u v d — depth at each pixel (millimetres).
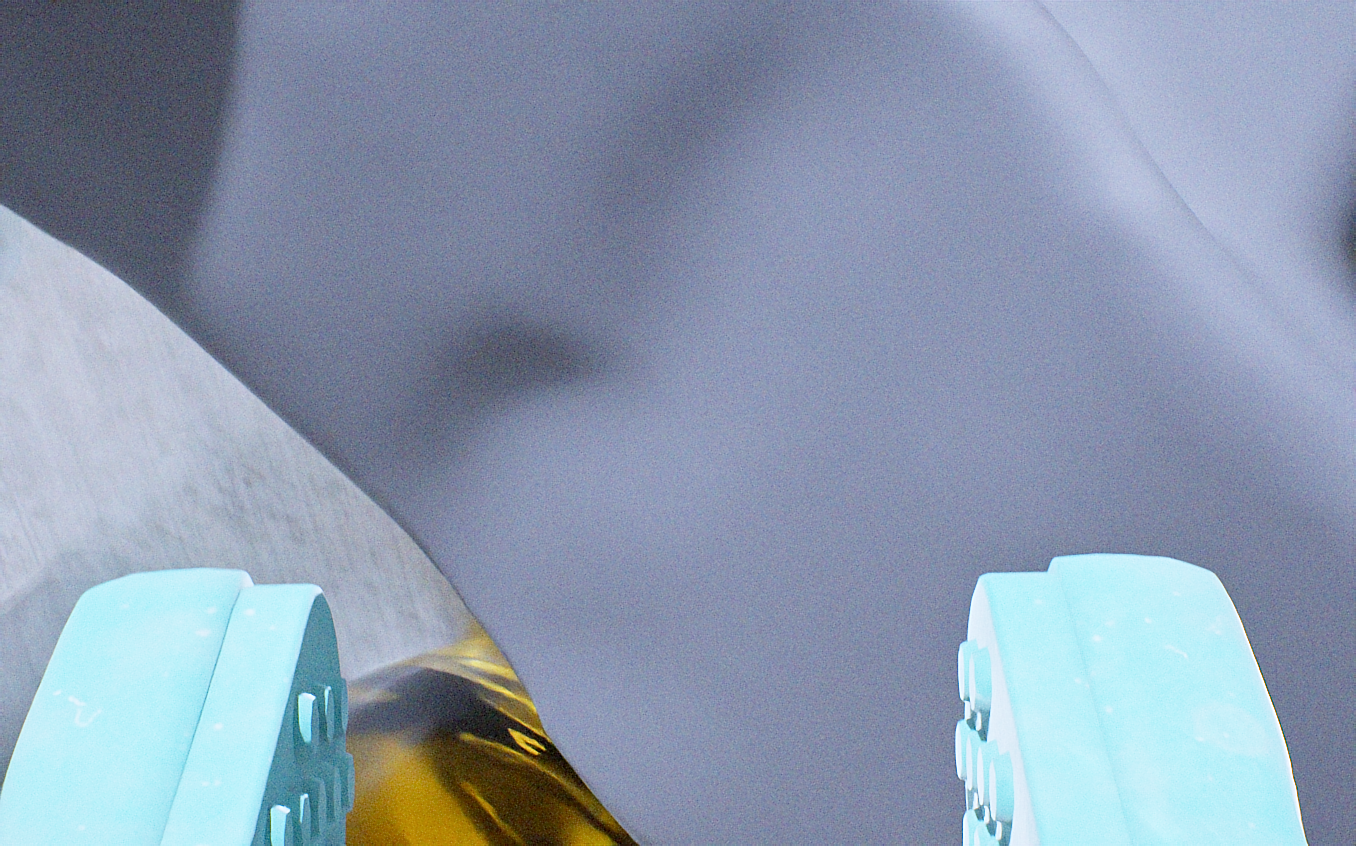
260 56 194
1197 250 156
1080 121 158
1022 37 159
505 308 196
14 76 208
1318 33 166
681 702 208
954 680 185
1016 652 111
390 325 206
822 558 187
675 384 192
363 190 196
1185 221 156
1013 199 162
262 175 203
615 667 213
